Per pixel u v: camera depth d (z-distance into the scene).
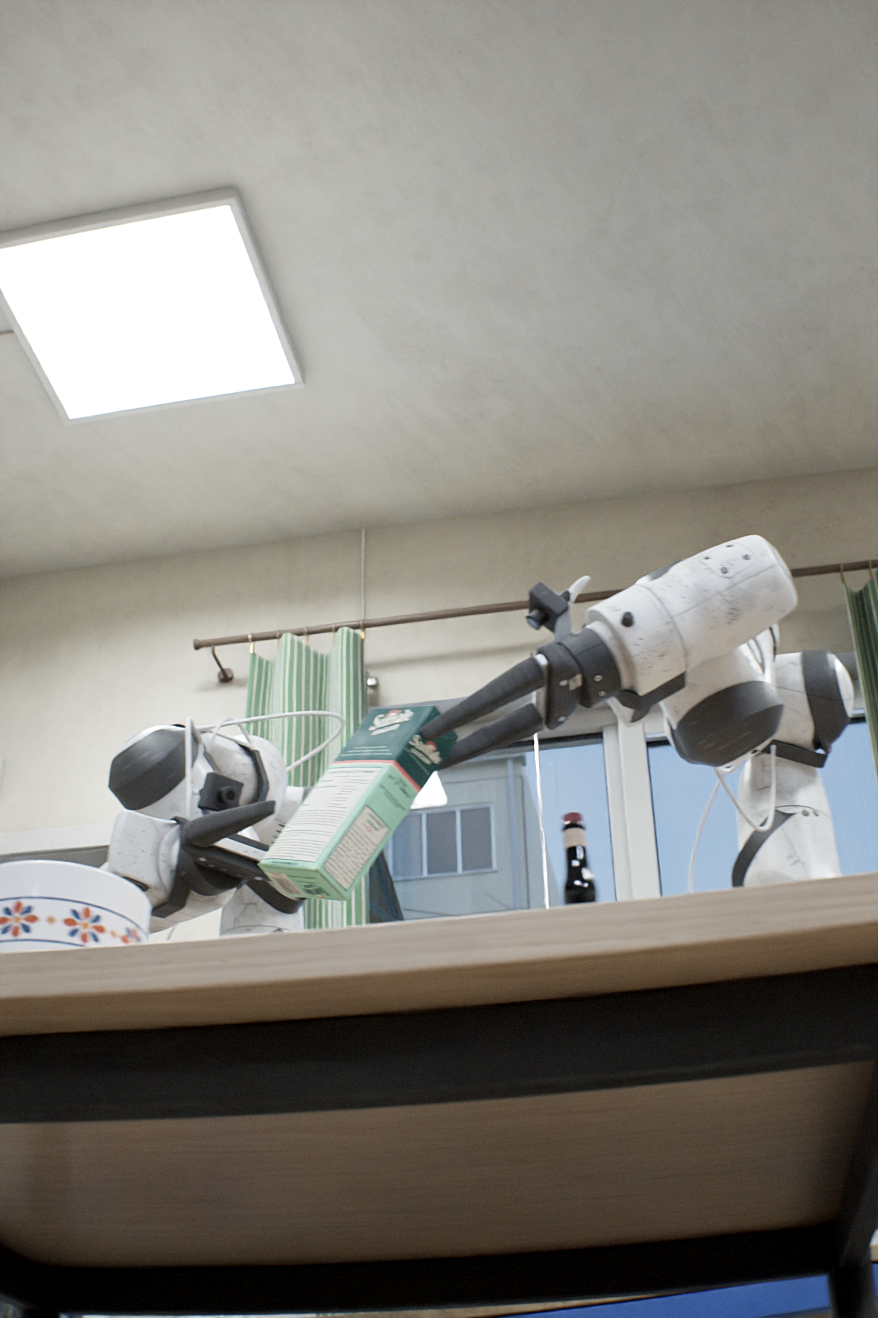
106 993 0.682
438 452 3.869
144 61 2.840
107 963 0.689
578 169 3.119
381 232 3.251
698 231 3.270
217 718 3.873
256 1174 0.960
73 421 3.655
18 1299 1.180
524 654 3.825
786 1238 1.166
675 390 3.699
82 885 0.789
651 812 3.657
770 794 1.742
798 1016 0.670
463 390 3.681
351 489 3.979
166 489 3.949
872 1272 1.142
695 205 3.207
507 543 4.014
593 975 0.675
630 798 3.684
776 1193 1.063
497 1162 0.945
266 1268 1.220
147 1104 0.697
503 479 3.965
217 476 3.915
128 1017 0.707
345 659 3.708
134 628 4.067
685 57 2.879
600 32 2.827
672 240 3.291
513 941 0.664
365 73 2.896
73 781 3.843
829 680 1.717
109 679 3.993
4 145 2.988
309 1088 0.690
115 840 1.411
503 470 3.935
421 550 4.047
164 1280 1.226
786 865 1.677
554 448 3.869
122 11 2.737
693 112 2.995
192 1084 0.699
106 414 3.640
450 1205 1.044
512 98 2.960
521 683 1.254
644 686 1.294
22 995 0.687
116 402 3.613
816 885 0.654
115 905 0.797
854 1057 0.665
